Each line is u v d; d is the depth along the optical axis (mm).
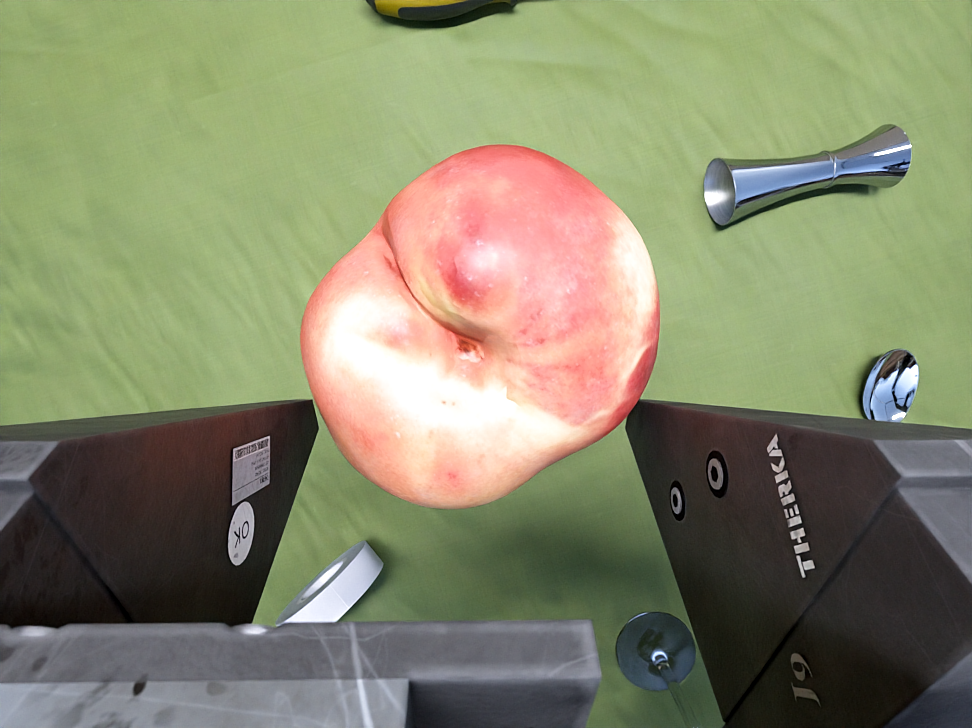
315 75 381
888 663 57
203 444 86
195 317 386
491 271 103
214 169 384
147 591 72
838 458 64
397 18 379
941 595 50
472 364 124
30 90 384
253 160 383
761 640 81
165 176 384
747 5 375
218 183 384
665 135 378
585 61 378
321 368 121
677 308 381
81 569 60
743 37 376
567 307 107
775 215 378
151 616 73
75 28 383
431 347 118
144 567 71
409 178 382
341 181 382
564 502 385
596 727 389
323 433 387
